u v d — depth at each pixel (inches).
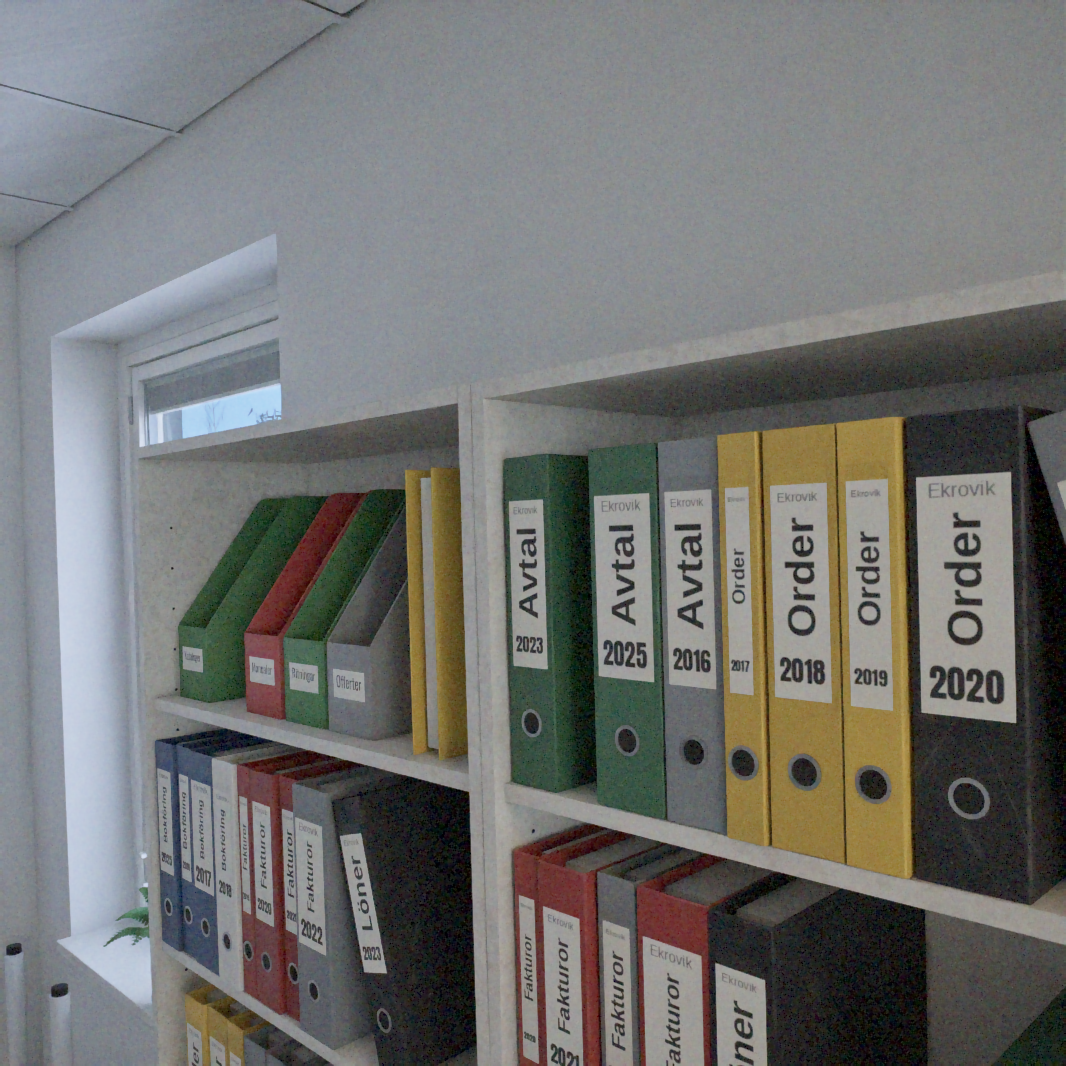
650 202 47.05
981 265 36.17
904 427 26.33
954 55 36.62
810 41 40.82
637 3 47.27
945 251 37.10
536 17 52.14
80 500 107.23
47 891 110.91
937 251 37.31
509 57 53.69
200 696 58.28
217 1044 55.93
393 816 46.06
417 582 42.80
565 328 51.25
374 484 62.34
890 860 26.43
